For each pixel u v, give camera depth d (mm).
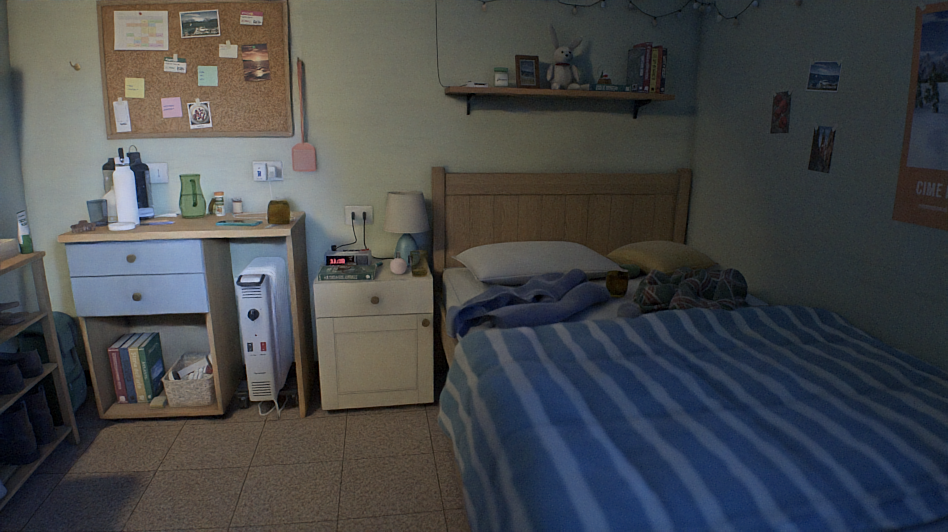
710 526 777
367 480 1780
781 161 1981
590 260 2154
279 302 2201
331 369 2118
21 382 1575
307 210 2328
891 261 1528
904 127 1457
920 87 1392
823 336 1487
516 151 2428
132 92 2069
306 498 1680
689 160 2591
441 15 2226
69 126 2062
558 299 1804
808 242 1865
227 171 2228
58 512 1523
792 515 781
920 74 1387
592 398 1129
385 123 2296
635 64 2320
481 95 2339
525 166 2453
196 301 1952
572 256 2151
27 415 1620
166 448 1904
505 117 2381
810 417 1044
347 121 2266
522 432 1005
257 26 2098
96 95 2054
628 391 1154
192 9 2035
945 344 1356
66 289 2217
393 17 2194
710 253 2457
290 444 1970
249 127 2190
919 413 1045
